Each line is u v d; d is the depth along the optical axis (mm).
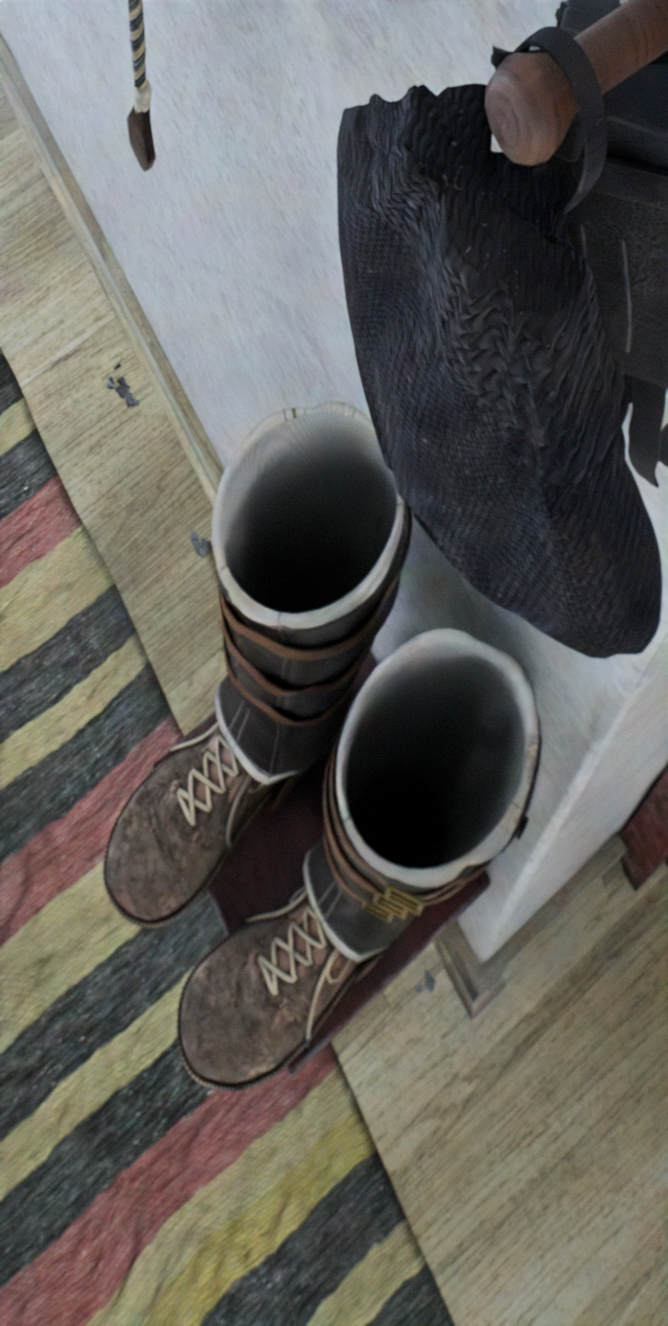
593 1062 1639
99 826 1744
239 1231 1570
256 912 1409
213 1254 1561
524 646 1070
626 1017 1658
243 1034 1322
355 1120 1613
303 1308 1542
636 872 1678
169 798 1402
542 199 420
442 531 551
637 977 1675
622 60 398
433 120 428
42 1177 1595
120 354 2007
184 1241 1568
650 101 445
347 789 1253
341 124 529
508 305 415
